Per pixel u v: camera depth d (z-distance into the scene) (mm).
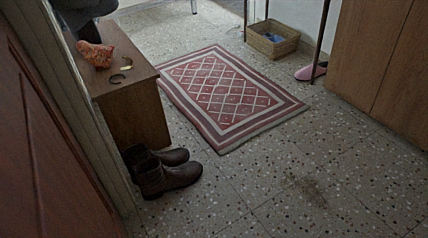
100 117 1661
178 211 1182
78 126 822
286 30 2127
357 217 1121
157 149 1431
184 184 1258
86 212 533
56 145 537
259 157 1374
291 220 1127
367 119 1532
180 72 1971
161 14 2776
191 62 2063
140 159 1199
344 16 1365
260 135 1484
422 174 1253
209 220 1145
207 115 1612
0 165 243
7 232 210
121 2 2415
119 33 1461
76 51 1339
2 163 249
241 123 1548
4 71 391
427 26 1076
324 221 1116
